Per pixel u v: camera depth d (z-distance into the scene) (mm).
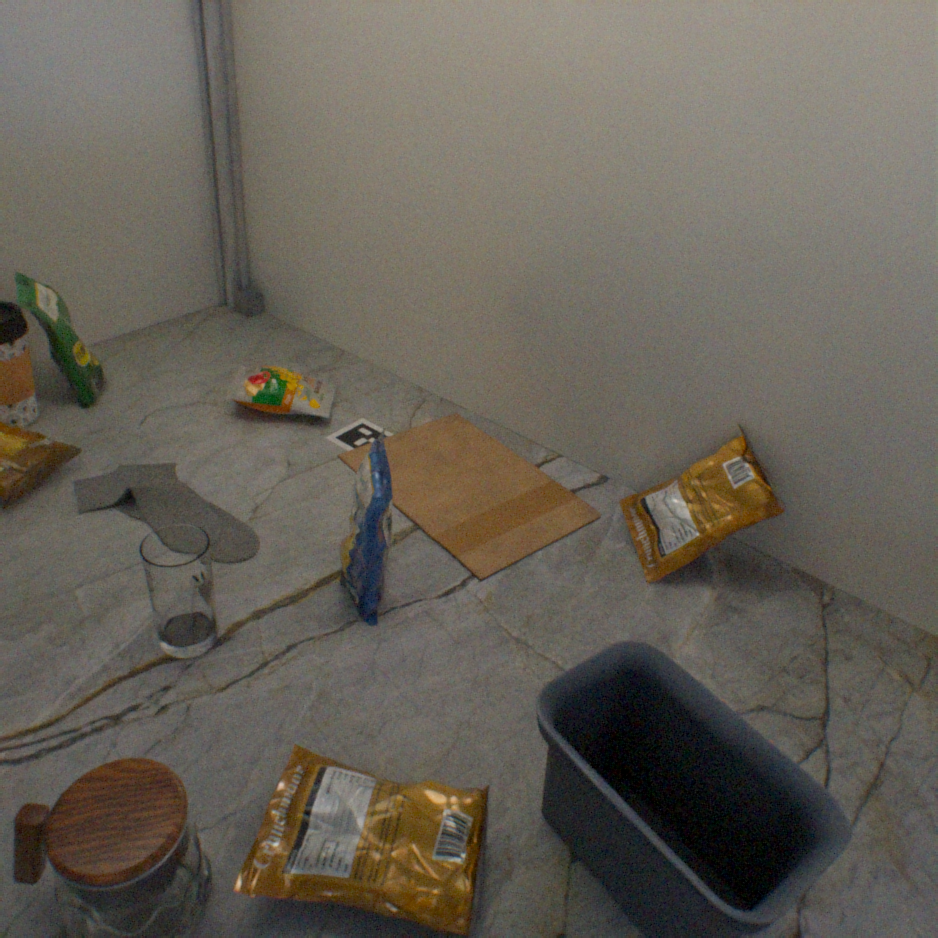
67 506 941
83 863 485
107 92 1128
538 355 1086
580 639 841
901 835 686
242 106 1252
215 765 680
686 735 629
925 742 771
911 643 883
